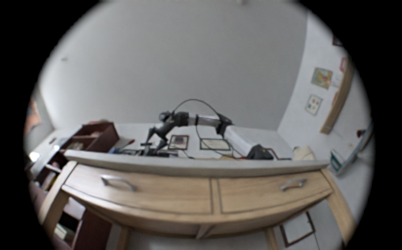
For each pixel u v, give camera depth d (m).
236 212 0.215
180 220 0.194
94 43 0.789
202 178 0.280
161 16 0.773
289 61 1.087
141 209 0.201
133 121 1.819
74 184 0.201
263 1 0.524
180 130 1.718
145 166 0.262
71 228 0.393
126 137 1.503
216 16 0.805
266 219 0.340
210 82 1.440
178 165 0.264
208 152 1.354
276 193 0.245
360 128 0.365
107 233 0.501
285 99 1.524
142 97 1.544
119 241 0.466
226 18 0.816
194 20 0.851
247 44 1.040
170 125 0.528
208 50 1.138
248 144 0.468
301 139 1.337
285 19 0.636
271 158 0.401
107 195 0.208
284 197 0.233
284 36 0.839
